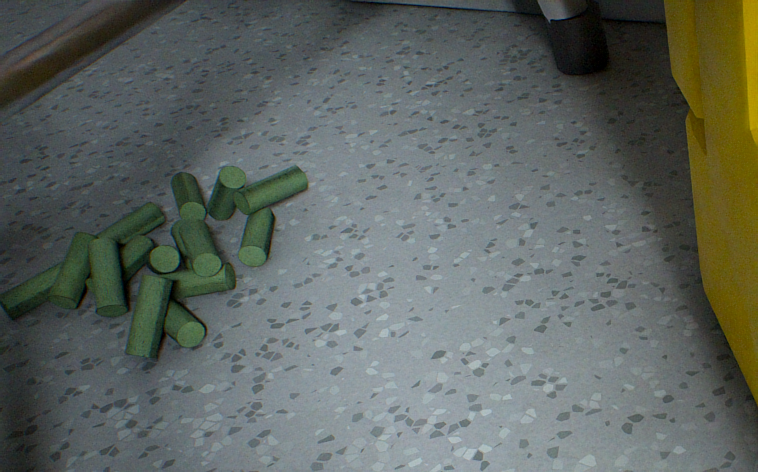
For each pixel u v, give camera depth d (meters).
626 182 0.485
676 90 0.545
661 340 0.402
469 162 0.511
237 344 0.424
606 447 0.364
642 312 0.415
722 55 0.288
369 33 0.630
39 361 0.428
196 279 0.444
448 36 0.617
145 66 0.625
